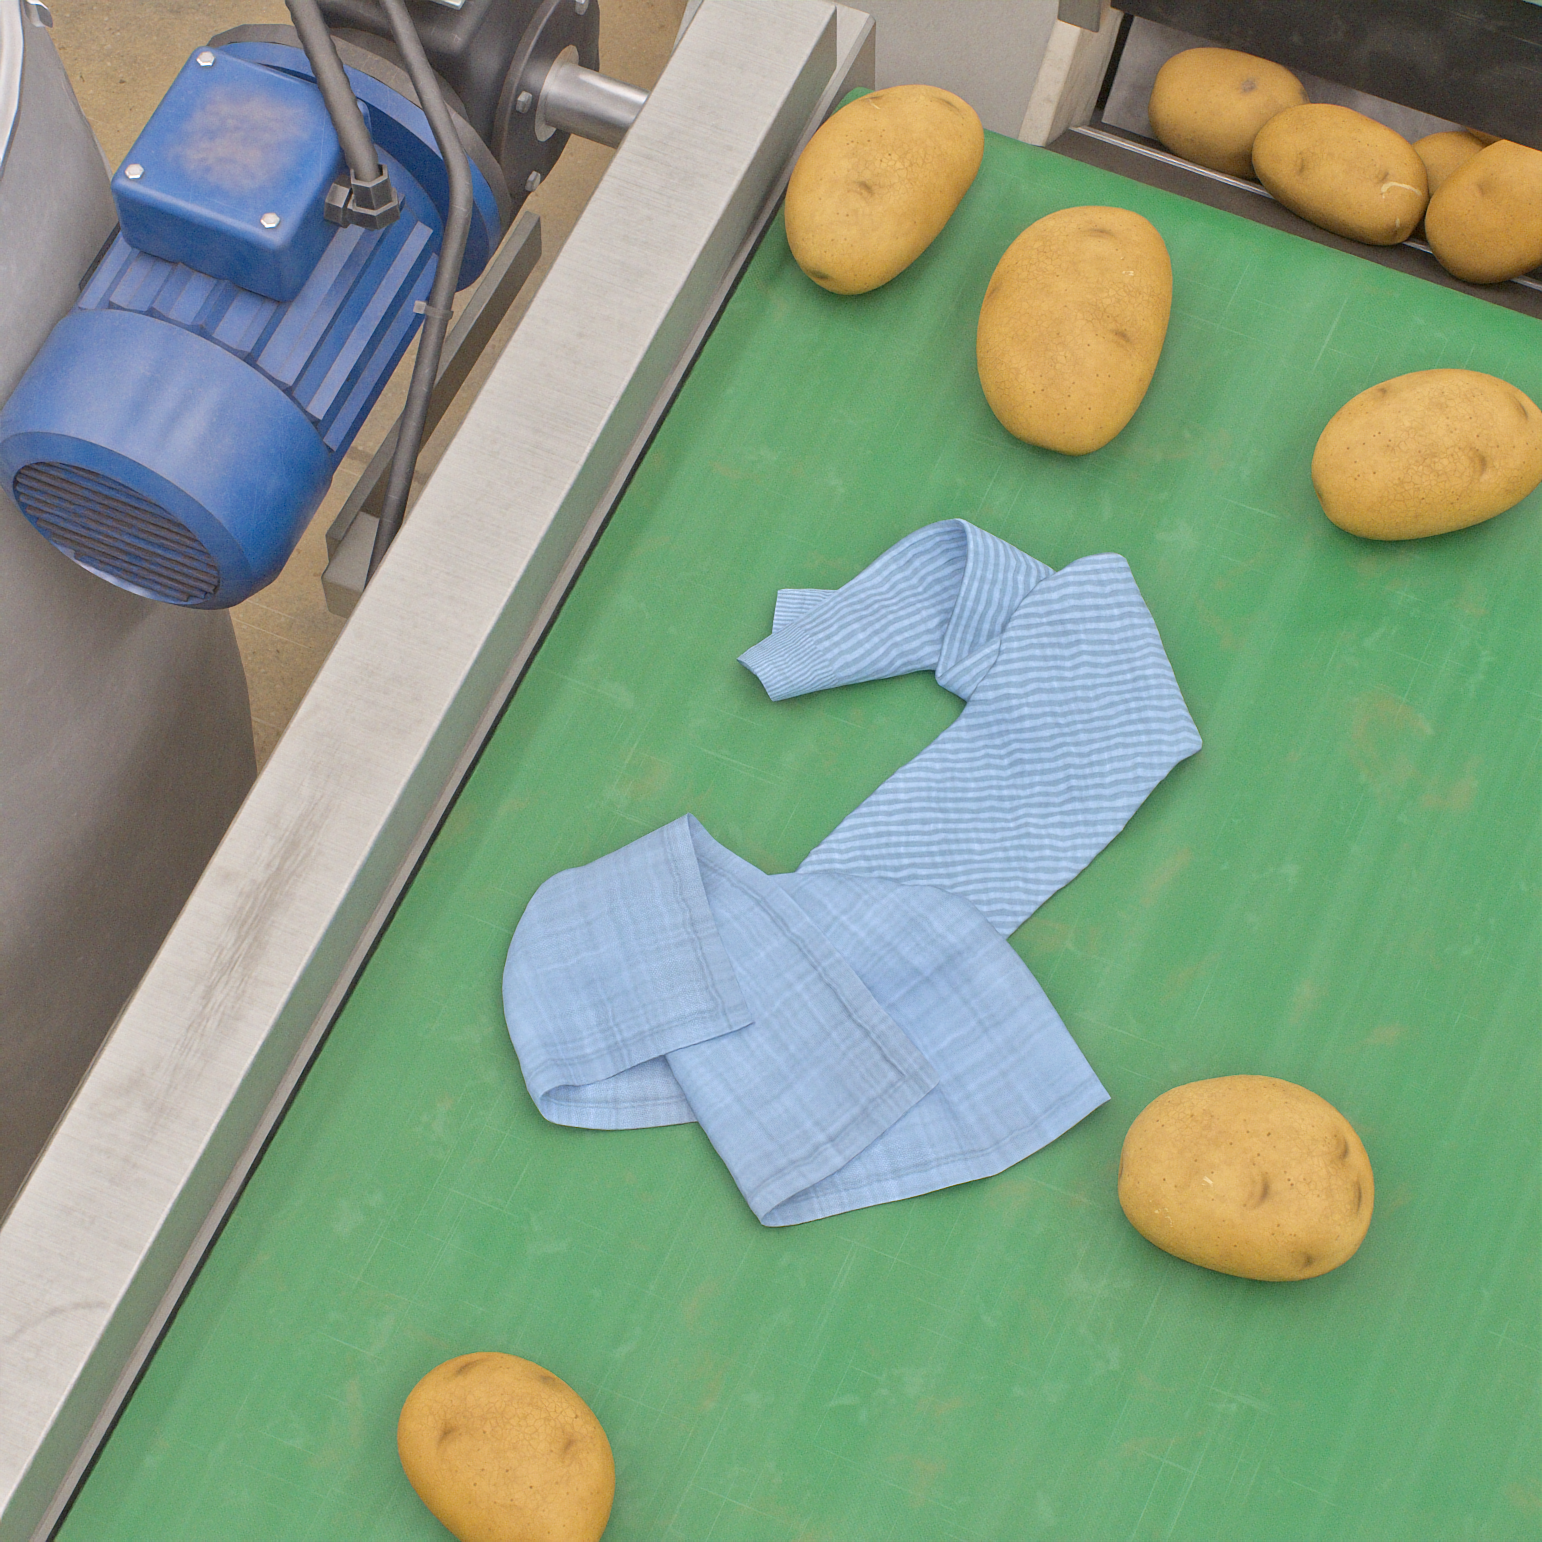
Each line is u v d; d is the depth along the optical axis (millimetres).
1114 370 1808
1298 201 2425
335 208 1803
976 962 1713
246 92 1813
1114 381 1808
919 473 1849
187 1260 1683
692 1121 1702
